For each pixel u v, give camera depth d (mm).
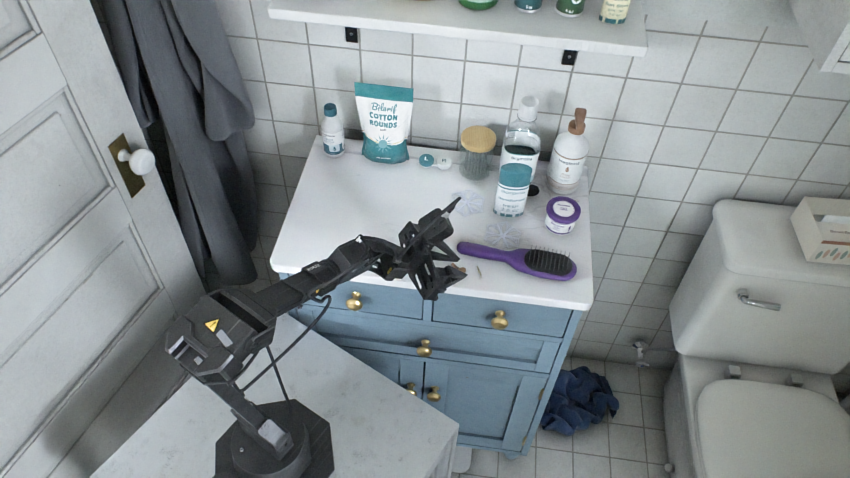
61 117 1121
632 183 1490
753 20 1157
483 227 1301
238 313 844
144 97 1345
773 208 1448
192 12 1158
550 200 1287
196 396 1216
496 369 1435
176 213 1795
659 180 1472
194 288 1675
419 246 1090
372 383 1246
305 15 1051
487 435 1725
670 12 1166
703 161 1414
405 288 1247
